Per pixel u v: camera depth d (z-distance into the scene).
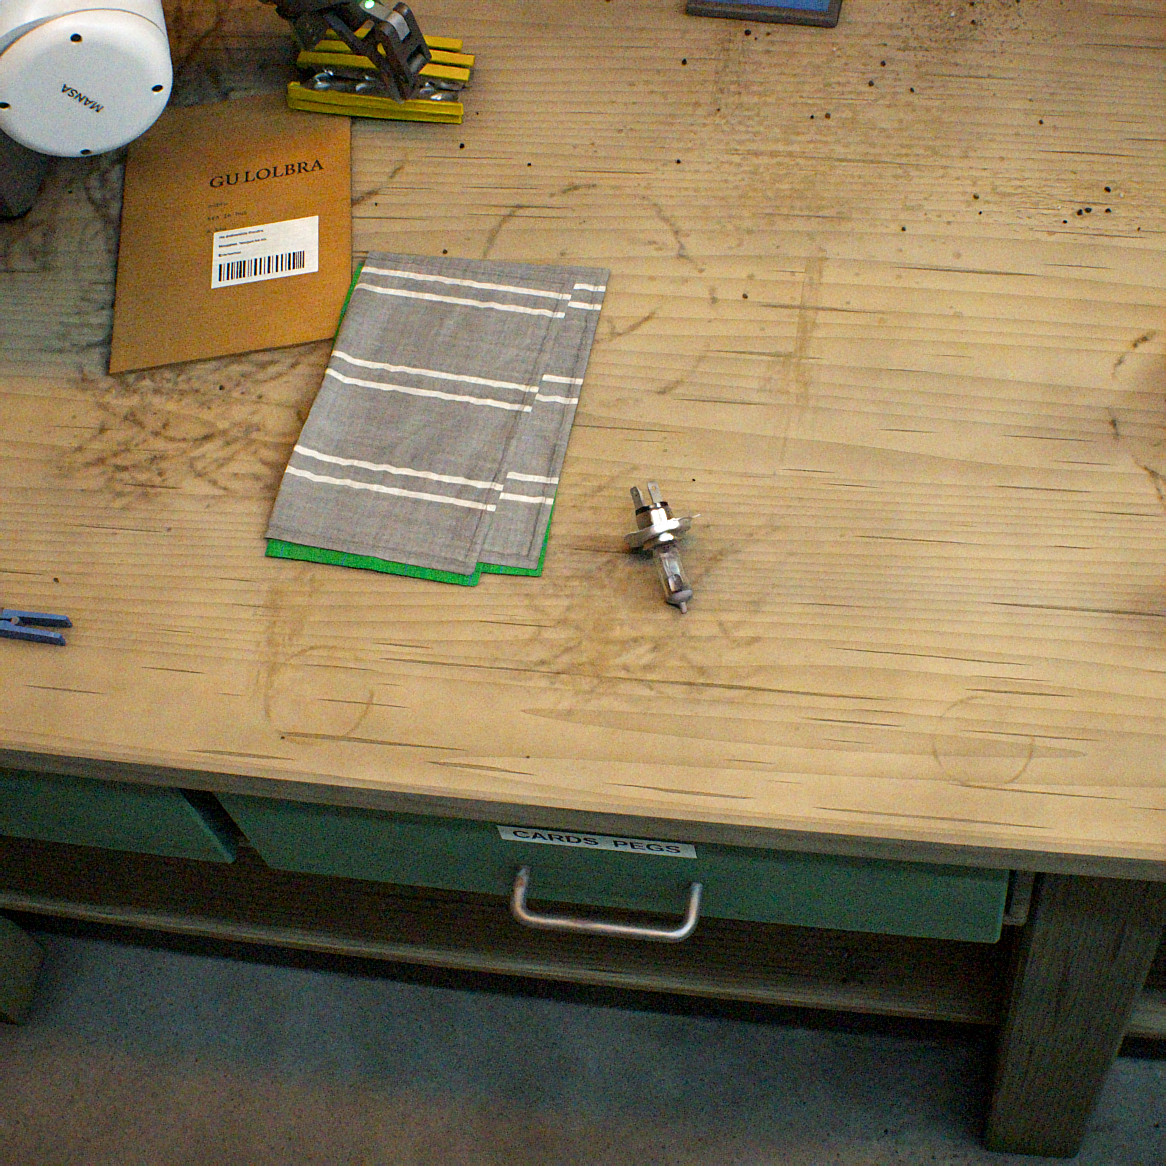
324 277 1.319
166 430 1.278
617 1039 1.913
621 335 1.265
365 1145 1.892
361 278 1.311
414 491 1.220
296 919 1.763
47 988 2.019
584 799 1.107
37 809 1.301
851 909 1.213
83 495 1.261
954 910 1.188
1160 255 1.241
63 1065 1.973
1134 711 1.087
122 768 1.174
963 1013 1.637
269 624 1.193
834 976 1.670
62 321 1.338
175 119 1.416
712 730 1.118
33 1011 2.007
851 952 1.678
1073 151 1.293
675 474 1.207
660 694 1.134
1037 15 1.360
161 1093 1.945
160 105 1.012
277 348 1.297
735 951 1.693
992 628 1.125
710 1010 1.915
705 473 1.204
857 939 1.683
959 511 1.167
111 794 1.248
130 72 0.985
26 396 1.310
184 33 1.468
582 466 1.219
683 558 1.176
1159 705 1.087
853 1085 1.857
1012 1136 1.740
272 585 1.206
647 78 1.376
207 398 1.286
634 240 1.303
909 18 1.373
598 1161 1.854
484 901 1.748
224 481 1.251
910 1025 1.879
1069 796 1.068
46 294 1.353
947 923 1.210
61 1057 1.978
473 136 1.370
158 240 1.358
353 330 1.285
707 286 1.276
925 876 1.145
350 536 1.210
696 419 1.225
